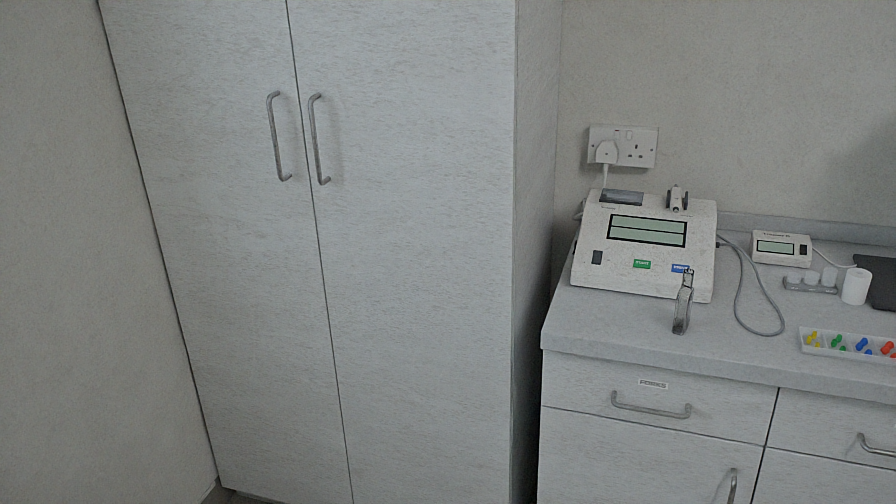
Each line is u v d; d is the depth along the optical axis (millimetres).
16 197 1182
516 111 1150
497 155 1175
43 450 1299
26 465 1266
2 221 1162
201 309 1574
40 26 1188
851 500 1203
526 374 1566
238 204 1400
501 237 1245
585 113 1542
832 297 1283
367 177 1275
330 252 1383
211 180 1394
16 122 1166
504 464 1499
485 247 1265
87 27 1282
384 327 1428
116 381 1460
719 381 1177
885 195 1425
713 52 1403
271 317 1516
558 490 1409
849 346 1148
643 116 1505
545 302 1721
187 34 1256
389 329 1426
